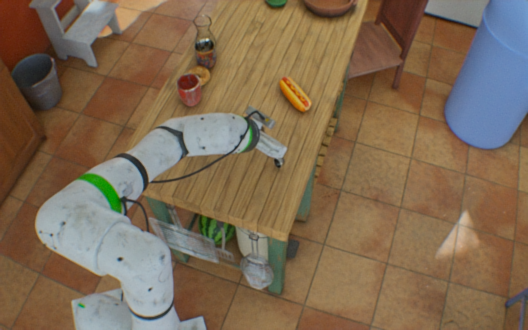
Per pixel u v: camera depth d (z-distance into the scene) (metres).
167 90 1.662
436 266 2.225
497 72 2.136
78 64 2.999
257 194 1.433
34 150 2.607
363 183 2.483
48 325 2.082
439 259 2.244
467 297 2.133
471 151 2.583
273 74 1.693
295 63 1.722
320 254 2.277
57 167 2.564
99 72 2.951
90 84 2.897
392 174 2.510
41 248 2.299
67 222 0.832
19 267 2.240
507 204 2.396
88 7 2.940
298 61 1.728
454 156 2.567
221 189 1.444
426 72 2.912
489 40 2.085
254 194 1.433
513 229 2.316
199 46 1.687
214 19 1.863
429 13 3.228
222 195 1.433
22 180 2.521
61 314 2.114
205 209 1.423
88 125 2.720
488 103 2.307
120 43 3.092
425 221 2.357
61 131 2.701
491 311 2.089
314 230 2.345
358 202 2.424
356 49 2.620
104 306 1.139
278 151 1.322
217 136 1.135
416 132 2.659
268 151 1.293
